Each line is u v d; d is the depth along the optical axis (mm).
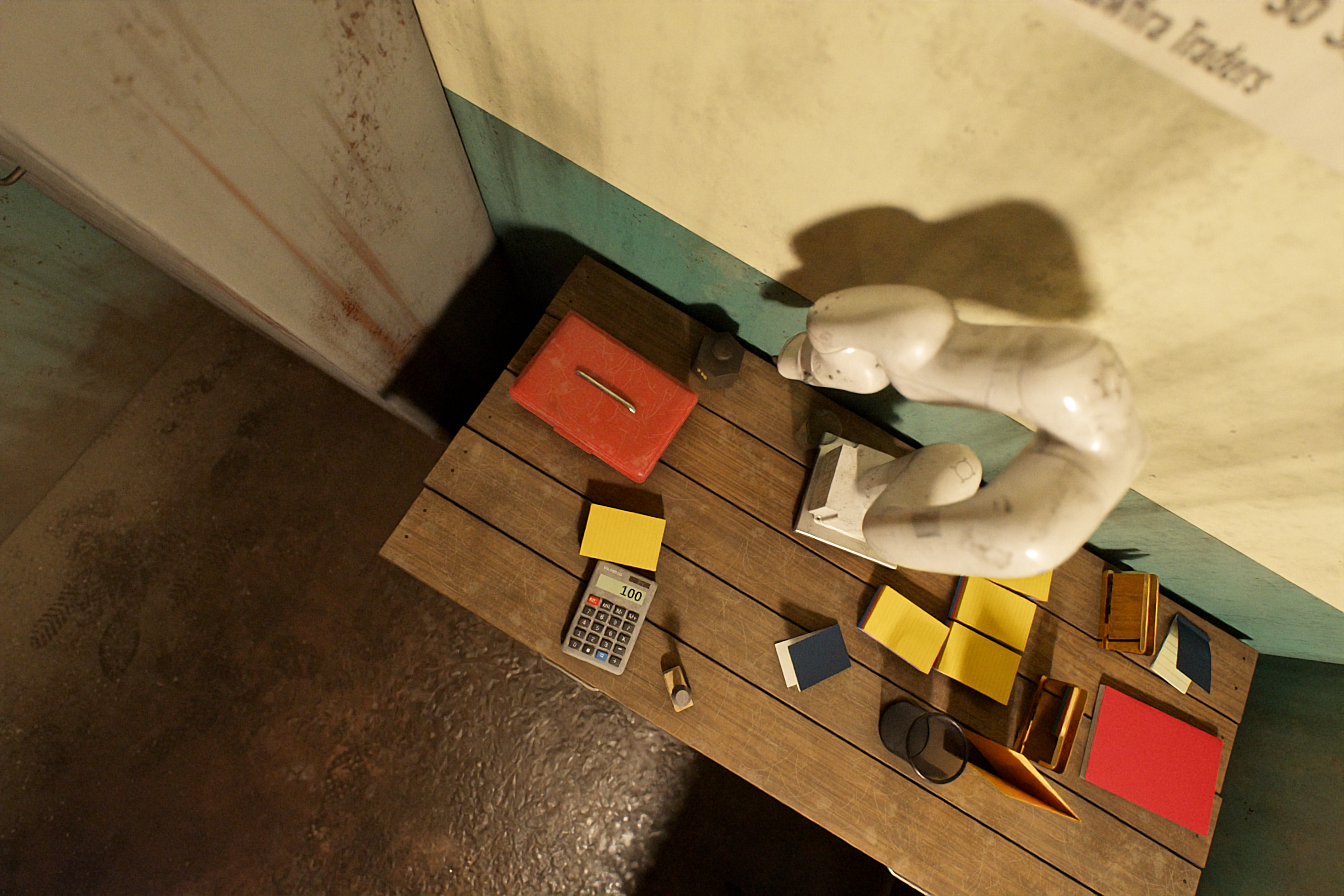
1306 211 398
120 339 1467
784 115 556
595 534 862
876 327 540
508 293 1362
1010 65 416
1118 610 911
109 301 1393
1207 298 492
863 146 540
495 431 907
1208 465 669
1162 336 549
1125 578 916
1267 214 413
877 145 531
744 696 857
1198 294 493
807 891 1482
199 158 553
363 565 1548
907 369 540
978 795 859
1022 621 902
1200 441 642
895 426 989
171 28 477
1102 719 894
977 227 552
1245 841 886
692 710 845
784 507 930
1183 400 604
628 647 841
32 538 1479
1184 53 356
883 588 896
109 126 474
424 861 1409
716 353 891
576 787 1481
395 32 680
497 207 1064
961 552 499
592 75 645
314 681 1473
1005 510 454
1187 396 596
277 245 689
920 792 852
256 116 582
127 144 493
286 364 1648
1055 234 515
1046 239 524
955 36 419
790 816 1518
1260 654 1006
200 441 1576
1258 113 363
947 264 612
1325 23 314
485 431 906
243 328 1659
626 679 845
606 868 1446
